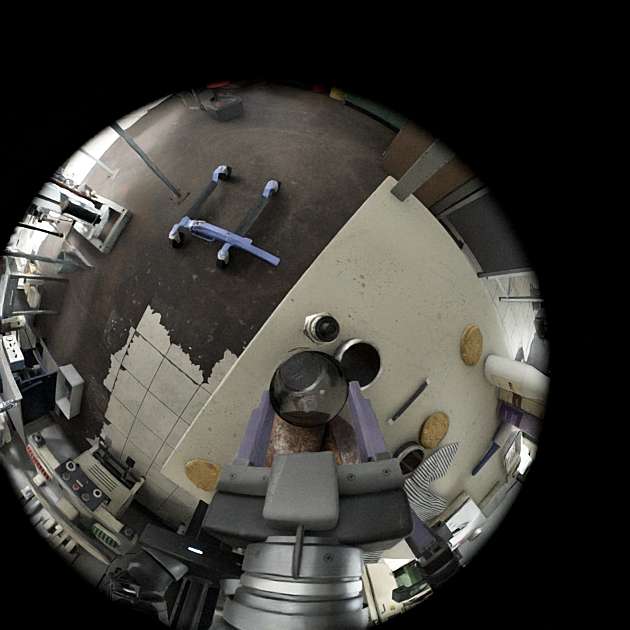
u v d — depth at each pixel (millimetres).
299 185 945
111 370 1291
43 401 1175
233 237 909
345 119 702
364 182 891
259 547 62
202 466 314
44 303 1218
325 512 59
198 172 941
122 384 1307
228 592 291
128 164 889
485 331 238
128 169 907
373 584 1112
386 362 269
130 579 203
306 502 65
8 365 596
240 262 1086
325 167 889
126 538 689
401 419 286
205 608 278
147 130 768
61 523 484
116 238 1055
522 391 145
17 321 871
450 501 336
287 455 90
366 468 89
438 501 286
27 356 1046
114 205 925
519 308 882
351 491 80
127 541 682
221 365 1220
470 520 311
